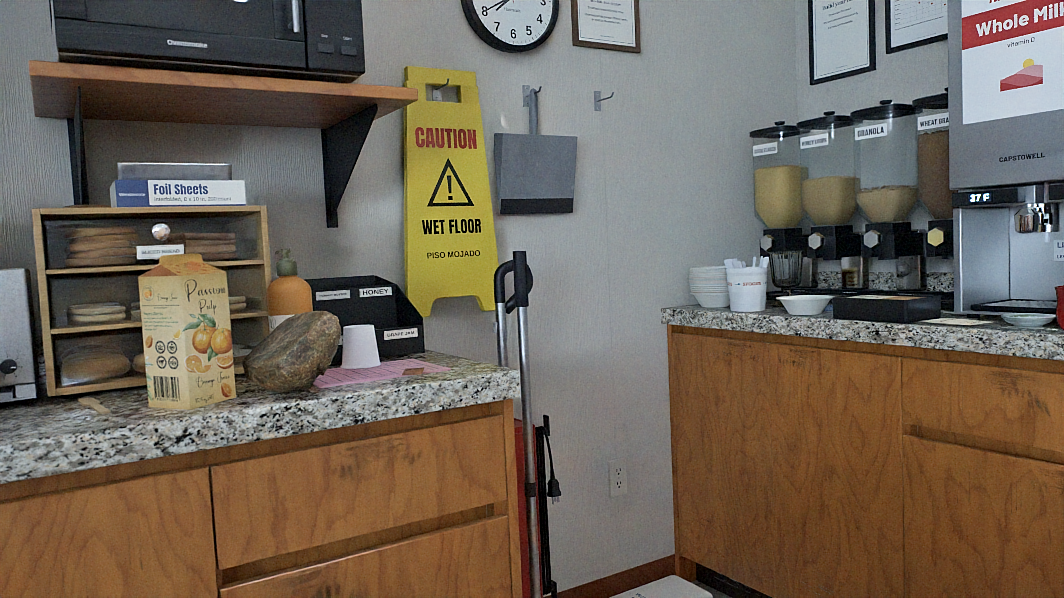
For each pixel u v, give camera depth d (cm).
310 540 119.7
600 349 233.1
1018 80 165.6
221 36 133.8
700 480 238.5
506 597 138.7
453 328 206.9
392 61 195.7
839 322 189.5
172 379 114.3
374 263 194.7
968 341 162.9
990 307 176.6
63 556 102.3
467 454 133.7
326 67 143.6
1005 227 190.2
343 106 159.6
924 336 171.1
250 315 142.2
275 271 181.9
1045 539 154.8
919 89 237.7
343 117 172.5
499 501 139.8
